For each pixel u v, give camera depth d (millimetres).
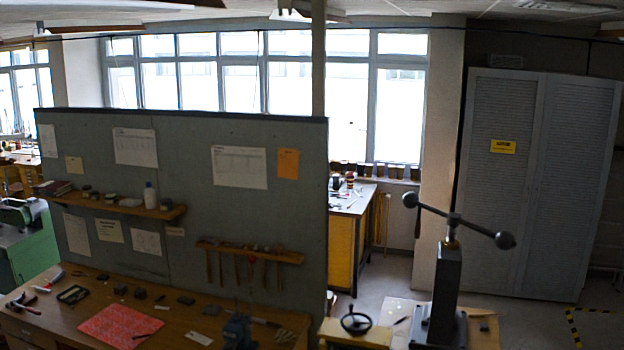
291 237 2218
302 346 2277
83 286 2514
